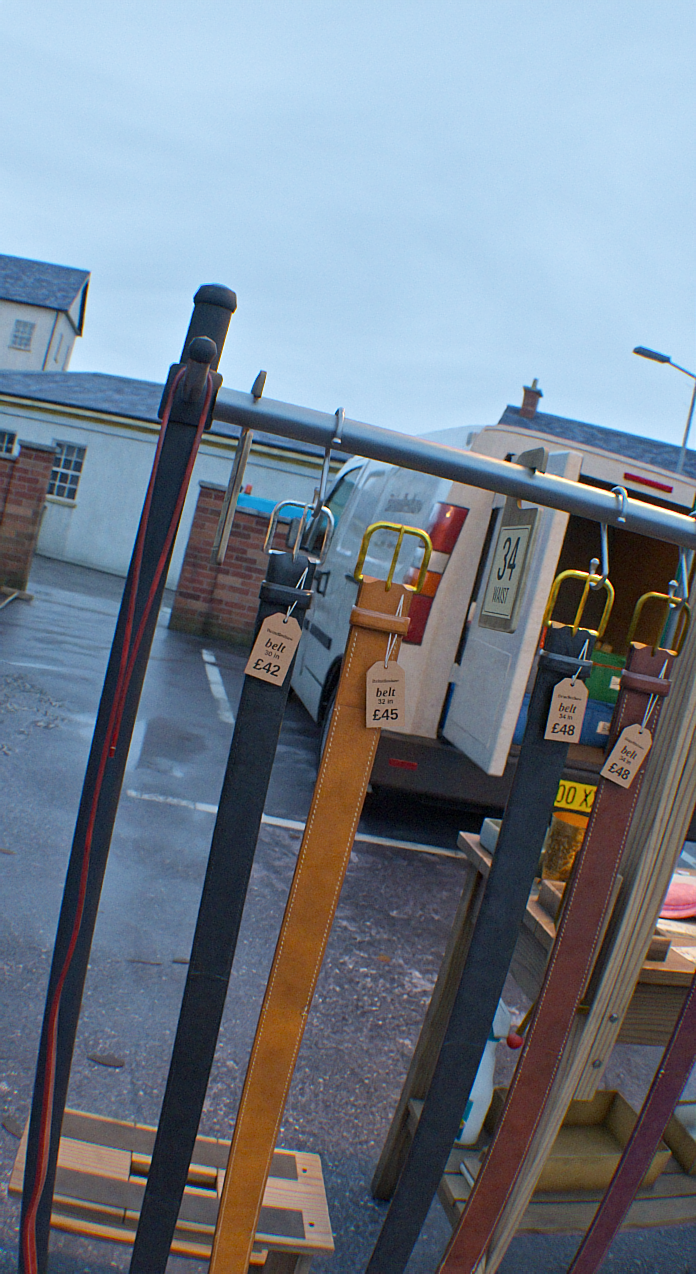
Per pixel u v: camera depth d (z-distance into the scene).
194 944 0.699
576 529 6.294
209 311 0.629
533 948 1.532
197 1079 0.713
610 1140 1.798
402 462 0.669
